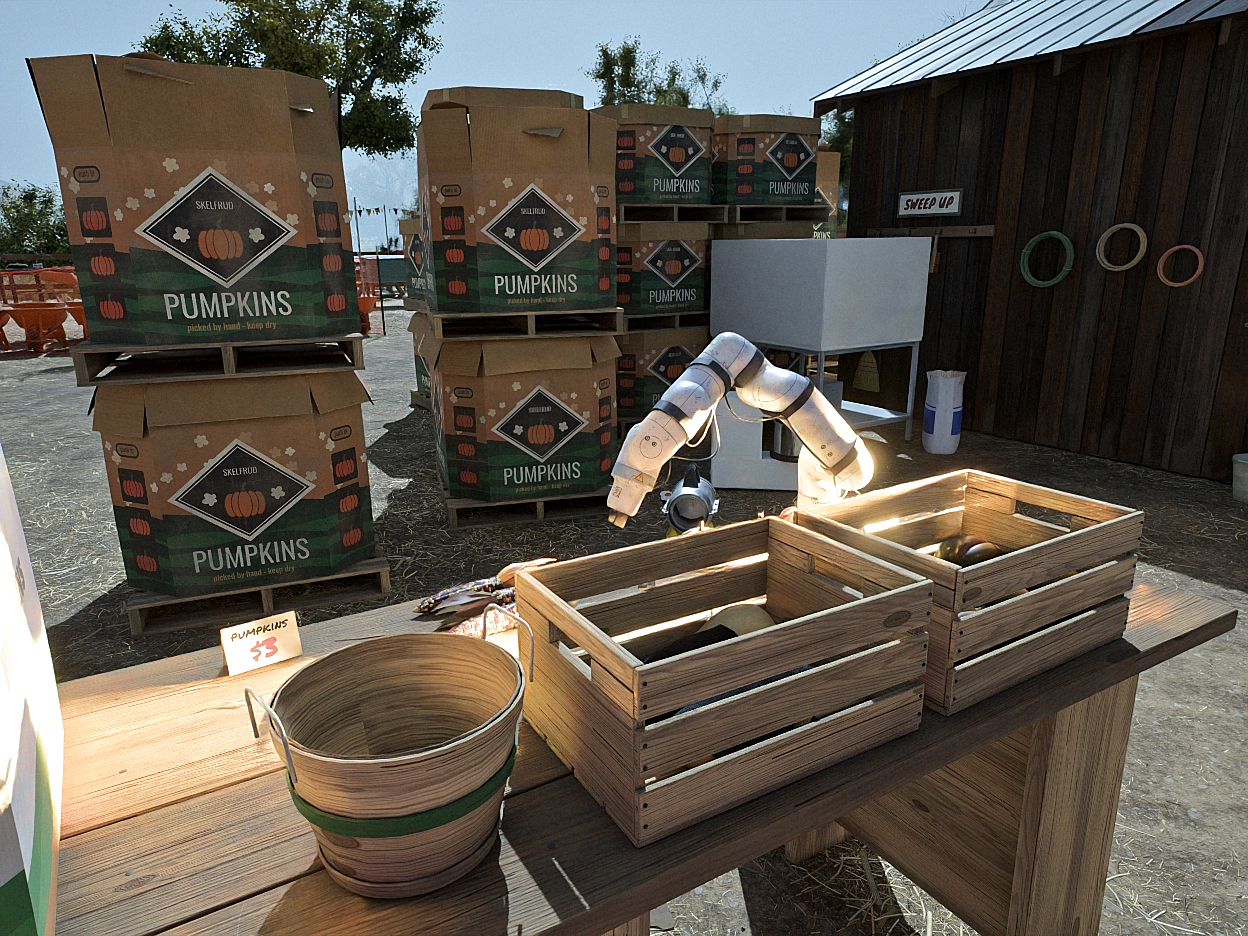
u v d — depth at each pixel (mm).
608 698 937
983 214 6459
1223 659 3186
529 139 4247
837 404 6532
